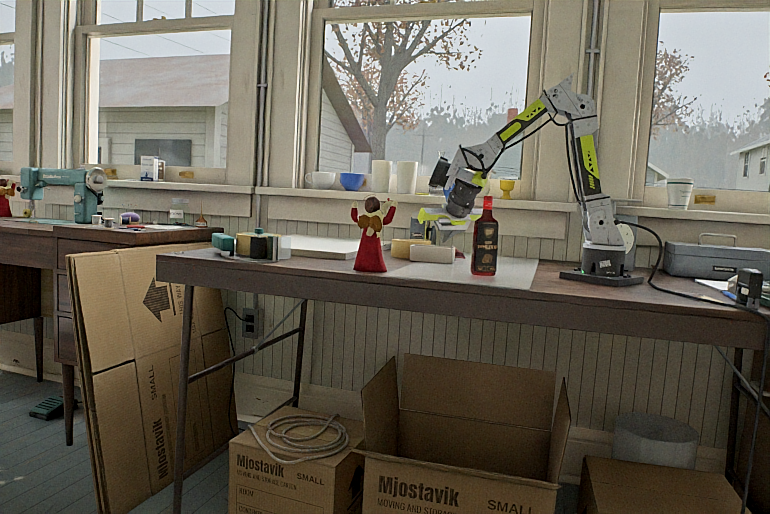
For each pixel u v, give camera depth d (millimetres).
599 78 1683
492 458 1474
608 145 1699
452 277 1166
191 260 1273
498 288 1067
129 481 1498
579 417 1806
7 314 2253
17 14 2376
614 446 1551
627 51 1661
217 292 1975
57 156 2362
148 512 1497
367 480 1236
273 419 1578
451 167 1259
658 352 1718
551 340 1815
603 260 1219
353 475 1436
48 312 2398
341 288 1166
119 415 1484
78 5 2370
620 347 1752
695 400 1696
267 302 2123
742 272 992
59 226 1740
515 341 1851
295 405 2010
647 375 1733
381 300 1141
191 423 1772
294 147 2022
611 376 1767
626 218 1529
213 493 1619
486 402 1473
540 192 1772
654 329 988
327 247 1527
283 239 1717
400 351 1976
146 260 1650
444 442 1507
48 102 2356
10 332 2545
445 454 1509
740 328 945
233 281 1244
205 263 1262
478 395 1480
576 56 1707
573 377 1803
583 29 1685
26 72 2383
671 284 1272
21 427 1959
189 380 1360
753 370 1533
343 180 1920
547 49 1731
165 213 2234
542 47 1764
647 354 1729
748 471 938
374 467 1229
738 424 1663
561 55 1720
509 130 1234
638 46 1651
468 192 1258
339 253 1407
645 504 1162
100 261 1481
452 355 1920
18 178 2382
